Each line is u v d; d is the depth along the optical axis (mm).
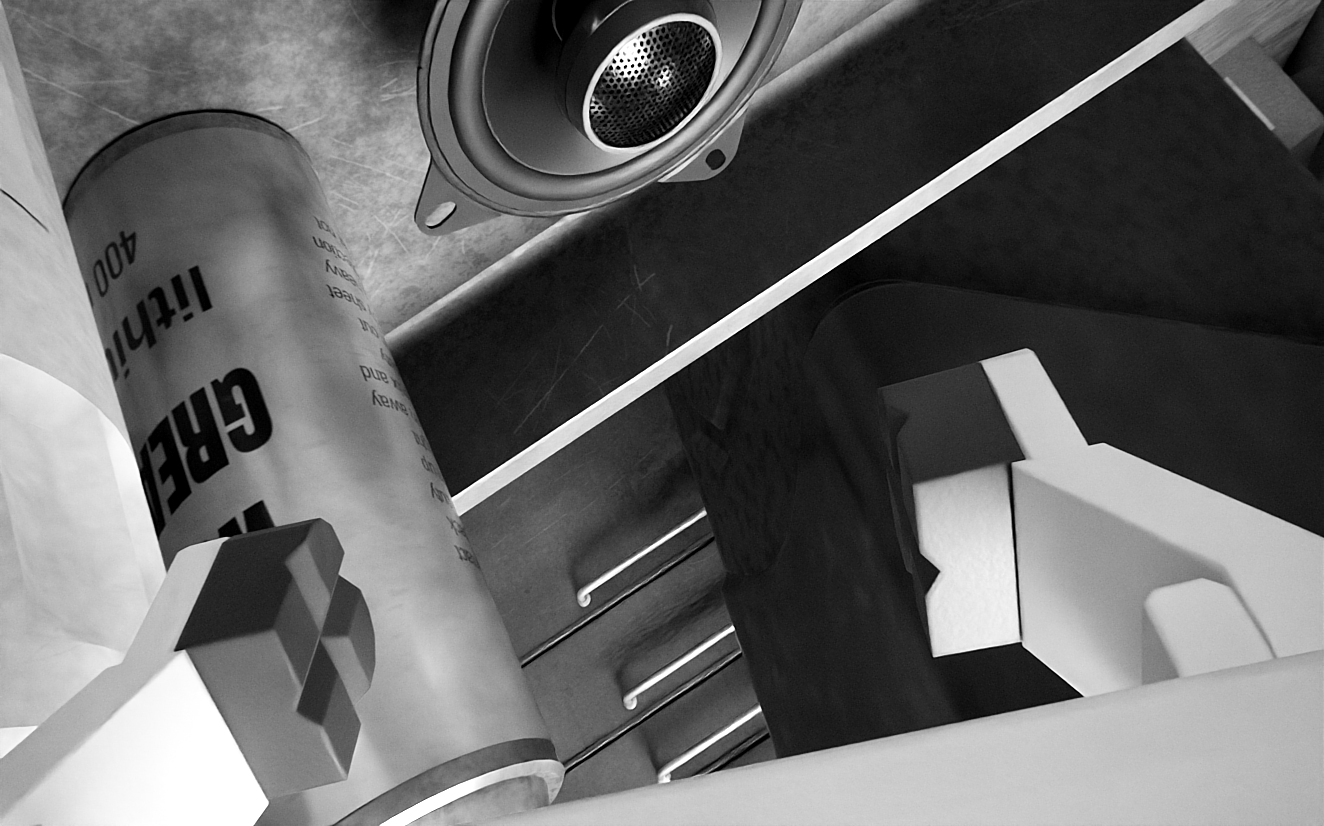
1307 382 865
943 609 98
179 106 267
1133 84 1043
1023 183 963
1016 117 360
